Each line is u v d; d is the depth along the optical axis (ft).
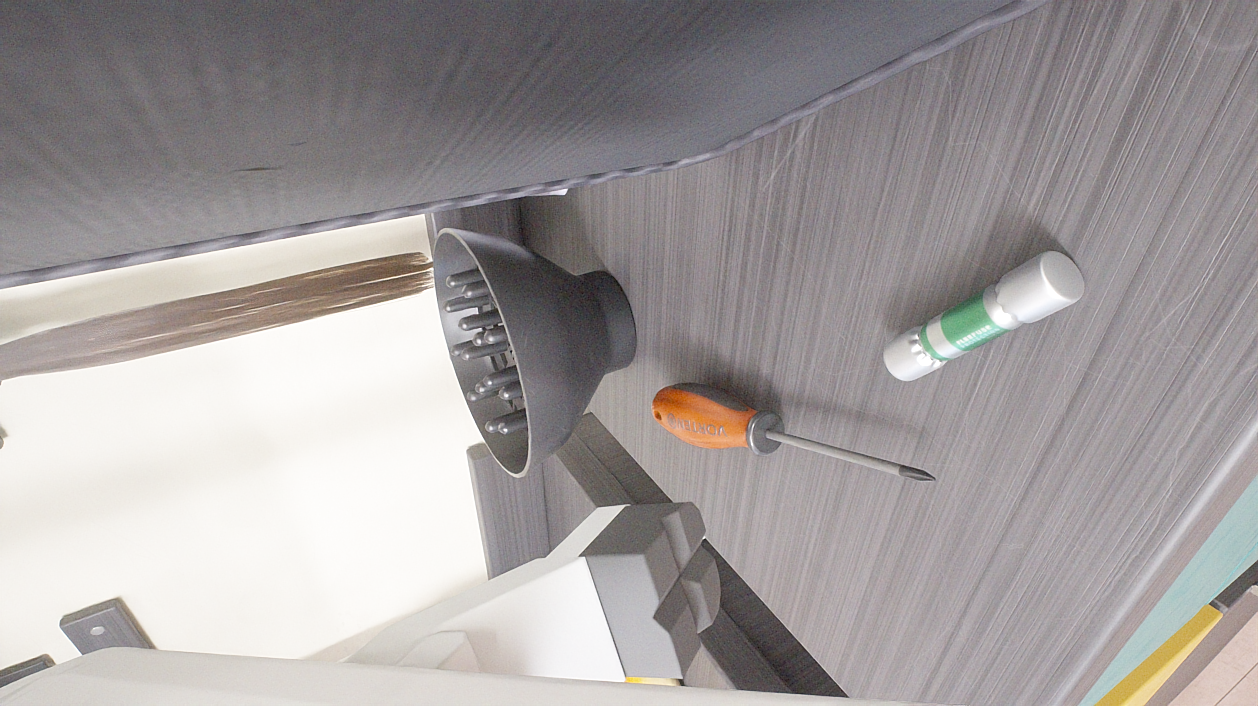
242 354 1.353
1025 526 0.597
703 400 0.895
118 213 0.402
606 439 1.845
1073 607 0.580
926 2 0.395
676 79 0.415
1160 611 0.714
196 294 1.252
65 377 1.210
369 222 0.654
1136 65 0.427
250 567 1.623
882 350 0.680
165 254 0.577
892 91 0.583
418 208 0.671
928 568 0.715
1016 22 0.481
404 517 1.796
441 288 1.227
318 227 0.631
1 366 1.051
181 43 0.227
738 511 1.024
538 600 0.257
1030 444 0.569
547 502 1.957
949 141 0.552
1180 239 0.434
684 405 0.917
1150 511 0.501
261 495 1.538
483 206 1.390
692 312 0.970
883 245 0.640
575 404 1.019
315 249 1.322
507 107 0.386
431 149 0.436
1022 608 0.626
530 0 0.263
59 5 0.192
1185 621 0.962
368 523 1.743
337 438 1.566
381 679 0.166
